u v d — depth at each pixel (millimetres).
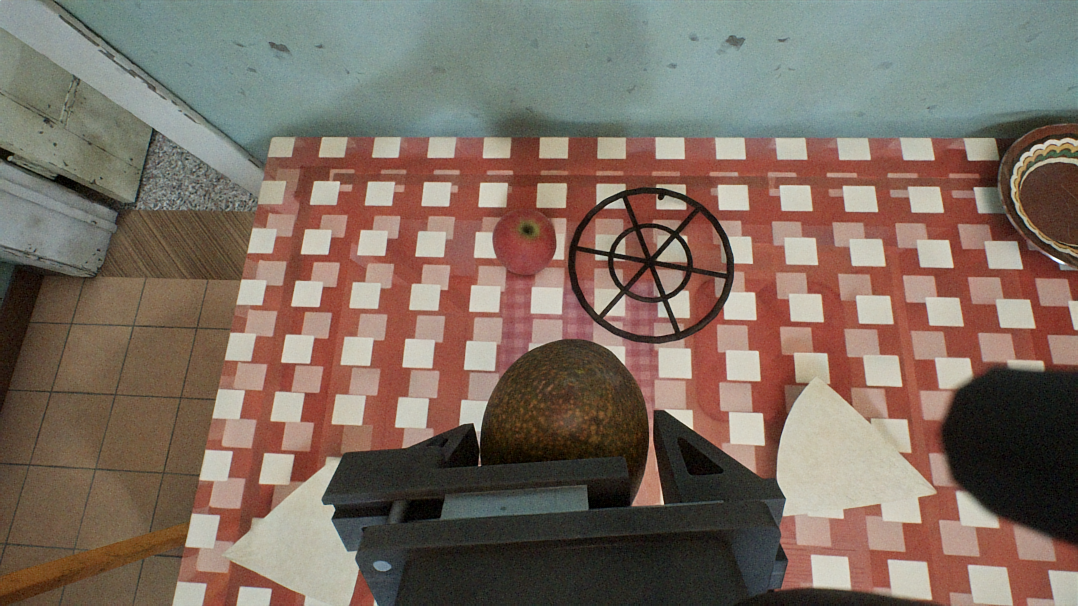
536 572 109
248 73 502
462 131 590
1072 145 491
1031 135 491
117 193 1386
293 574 422
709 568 106
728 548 111
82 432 1284
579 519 115
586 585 105
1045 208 489
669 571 106
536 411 164
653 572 106
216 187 1448
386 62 476
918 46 426
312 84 515
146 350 1331
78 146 1279
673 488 156
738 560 116
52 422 1297
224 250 1387
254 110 566
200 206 1435
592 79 487
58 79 1236
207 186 1451
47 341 1358
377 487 130
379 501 130
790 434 431
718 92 498
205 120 585
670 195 507
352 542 139
